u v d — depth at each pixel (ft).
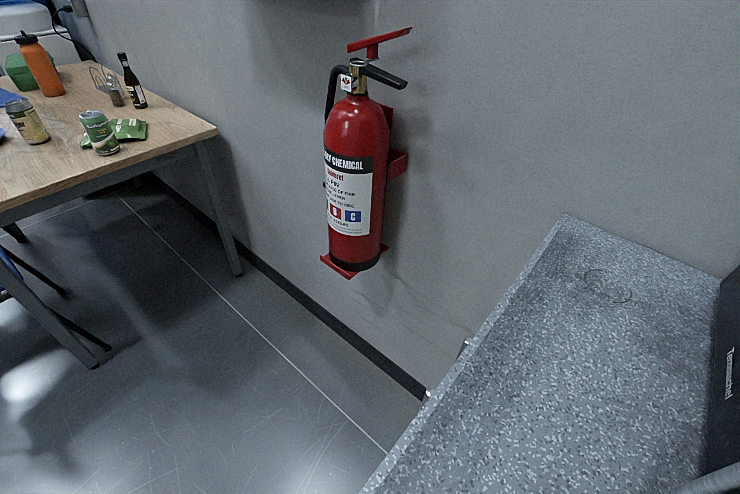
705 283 1.426
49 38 5.224
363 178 2.129
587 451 0.928
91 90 4.502
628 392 1.058
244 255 5.558
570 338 1.202
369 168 2.094
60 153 3.210
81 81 4.767
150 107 4.108
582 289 1.377
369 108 1.955
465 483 0.865
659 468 0.899
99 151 3.142
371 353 4.225
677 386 1.076
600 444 0.942
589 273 1.447
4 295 3.171
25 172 2.942
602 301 1.333
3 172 2.932
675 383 1.084
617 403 1.031
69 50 5.475
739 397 0.883
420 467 0.890
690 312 1.305
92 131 3.010
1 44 4.854
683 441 0.951
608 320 1.265
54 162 3.082
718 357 1.079
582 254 1.535
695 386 1.077
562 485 0.866
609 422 0.988
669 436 0.961
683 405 1.030
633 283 1.412
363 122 1.937
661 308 1.316
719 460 0.822
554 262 1.490
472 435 0.953
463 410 1.004
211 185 4.179
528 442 0.943
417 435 0.948
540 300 1.327
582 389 1.062
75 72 5.070
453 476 0.876
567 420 0.990
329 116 2.033
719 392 0.975
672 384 1.081
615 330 1.233
